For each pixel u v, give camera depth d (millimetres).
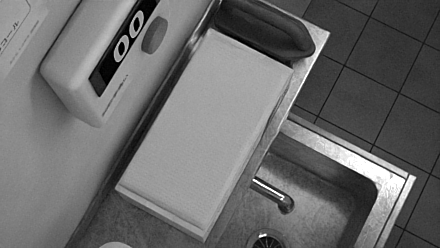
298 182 1436
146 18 536
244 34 877
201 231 768
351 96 2169
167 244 838
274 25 843
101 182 816
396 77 2186
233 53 825
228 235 1406
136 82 744
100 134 712
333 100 2165
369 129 2139
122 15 492
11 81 454
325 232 1408
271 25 848
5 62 430
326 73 2190
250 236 1404
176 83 817
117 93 572
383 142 2128
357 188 1374
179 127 800
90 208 815
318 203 1424
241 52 825
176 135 797
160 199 777
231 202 852
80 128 640
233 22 881
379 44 2216
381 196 1277
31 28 441
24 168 555
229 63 821
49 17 460
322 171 1396
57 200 684
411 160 2112
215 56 823
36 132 541
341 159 1296
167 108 806
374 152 2119
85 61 479
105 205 852
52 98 537
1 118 467
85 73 479
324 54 2207
